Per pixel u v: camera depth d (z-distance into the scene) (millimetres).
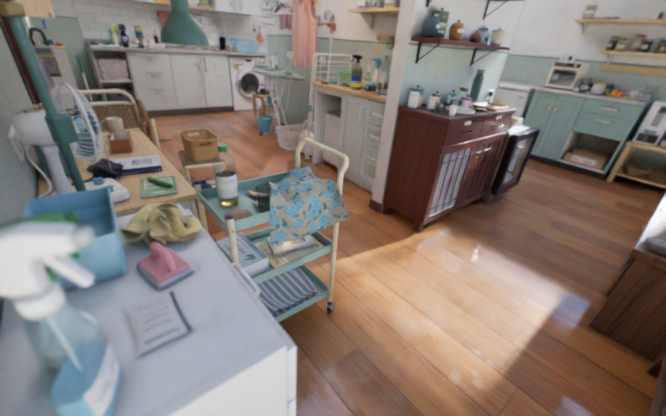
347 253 1918
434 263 1894
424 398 1156
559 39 3855
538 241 2214
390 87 2007
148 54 4098
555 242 2219
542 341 1431
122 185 1163
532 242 2196
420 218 2134
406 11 1774
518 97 3876
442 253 1994
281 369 482
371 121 2416
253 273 1099
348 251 1937
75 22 3937
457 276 1800
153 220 643
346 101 2572
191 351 442
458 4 1963
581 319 1571
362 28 2837
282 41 3858
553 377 1272
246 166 3064
